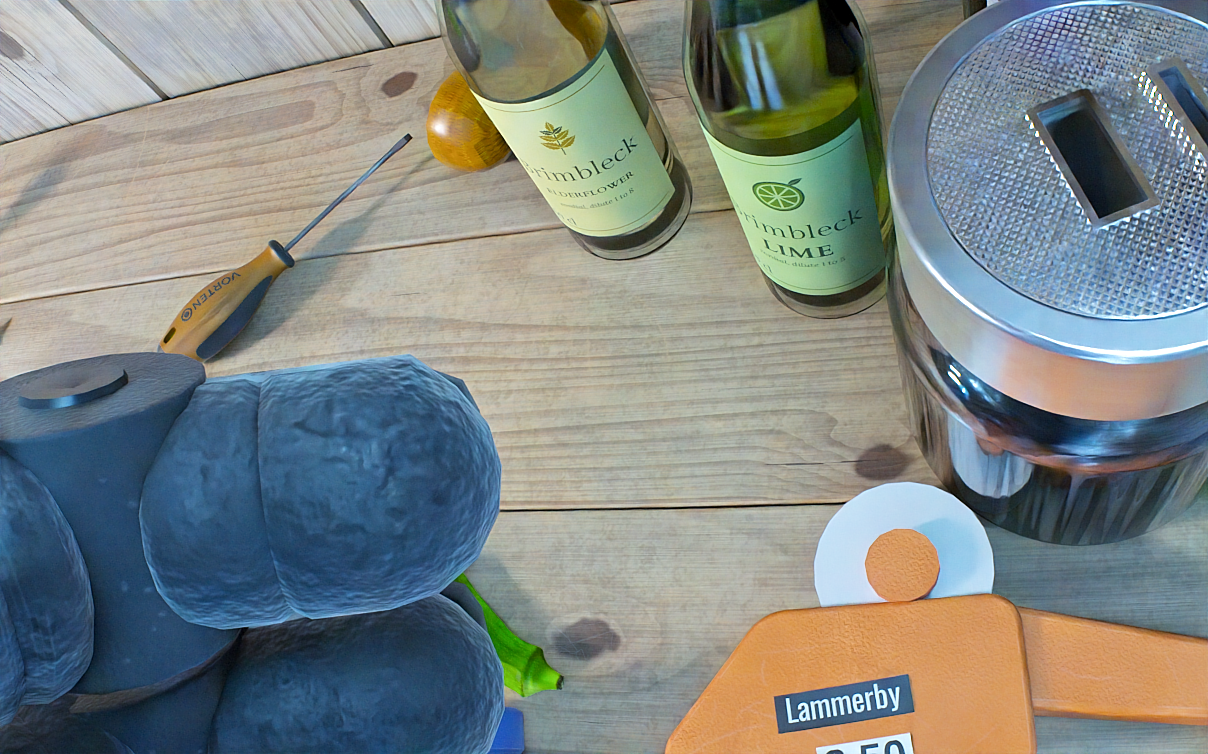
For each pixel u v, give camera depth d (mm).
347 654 66
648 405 476
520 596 461
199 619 55
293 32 648
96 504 51
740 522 440
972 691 351
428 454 55
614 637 439
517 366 508
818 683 371
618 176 446
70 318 640
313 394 55
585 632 444
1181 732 349
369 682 65
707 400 467
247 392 56
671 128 534
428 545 55
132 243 646
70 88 712
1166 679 332
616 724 423
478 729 68
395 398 55
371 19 637
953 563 376
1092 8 282
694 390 472
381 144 601
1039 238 262
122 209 664
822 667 372
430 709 65
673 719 417
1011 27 289
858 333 455
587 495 469
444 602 71
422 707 65
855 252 408
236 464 53
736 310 480
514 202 549
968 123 282
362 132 611
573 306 511
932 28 505
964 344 284
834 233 392
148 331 608
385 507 54
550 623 451
